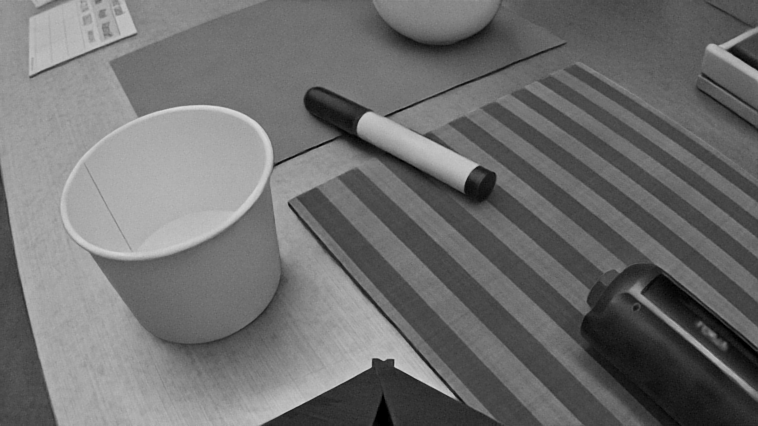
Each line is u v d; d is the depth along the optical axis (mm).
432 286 289
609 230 303
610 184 326
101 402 260
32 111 441
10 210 359
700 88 390
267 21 494
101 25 530
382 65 430
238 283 263
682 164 334
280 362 271
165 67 458
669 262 285
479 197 316
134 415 255
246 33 483
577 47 437
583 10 479
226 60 455
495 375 253
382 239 312
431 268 296
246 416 253
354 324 283
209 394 261
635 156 341
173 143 302
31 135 417
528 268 291
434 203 327
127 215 304
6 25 580
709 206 308
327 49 452
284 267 310
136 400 260
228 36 482
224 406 257
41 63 493
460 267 295
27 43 534
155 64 464
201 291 252
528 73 414
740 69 351
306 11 501
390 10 417
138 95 434
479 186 311
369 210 327
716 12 478
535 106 380
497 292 283
